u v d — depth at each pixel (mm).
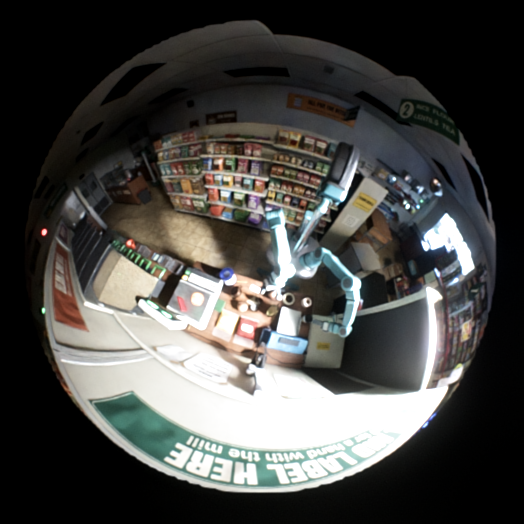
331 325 586
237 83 1090
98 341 107
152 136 2146
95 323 149
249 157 1368
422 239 1897
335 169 353
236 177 1738
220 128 1235
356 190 1153
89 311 157
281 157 1291
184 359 354
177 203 2362
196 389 221
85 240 274
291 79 775
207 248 2154
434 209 1310
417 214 2069
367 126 1247
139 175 2340
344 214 1501
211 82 844
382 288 1958
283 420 157
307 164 1273
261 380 400
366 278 2069
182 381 229
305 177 1428
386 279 2054
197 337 709
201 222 2498
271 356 690
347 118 1028
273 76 748
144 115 1299
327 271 1915
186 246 2140
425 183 1197
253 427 121
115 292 338
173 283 933
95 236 297
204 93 1331
